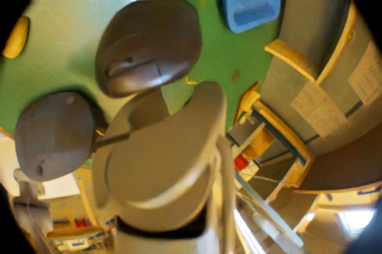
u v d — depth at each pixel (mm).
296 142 532
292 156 667
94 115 100
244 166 725
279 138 671
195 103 76
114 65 55
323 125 351
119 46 57
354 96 139
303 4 135
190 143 54
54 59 52
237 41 213
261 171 1114
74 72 80
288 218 514
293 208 560
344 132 234
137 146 57
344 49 104
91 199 1487
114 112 153
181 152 52
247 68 329
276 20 230
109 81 57
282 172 631
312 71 229
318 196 407
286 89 472
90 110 94
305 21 180
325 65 161
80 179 1044
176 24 75
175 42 72
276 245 1315
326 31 133
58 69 62
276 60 420
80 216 1554
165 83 74
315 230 631
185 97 241
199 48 95
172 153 52
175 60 72
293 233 355
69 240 352
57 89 72
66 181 189
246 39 224
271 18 168
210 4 118
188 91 234
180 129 61
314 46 217
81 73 87
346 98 182
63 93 75
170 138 58
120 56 57
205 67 215
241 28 151
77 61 75
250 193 566
